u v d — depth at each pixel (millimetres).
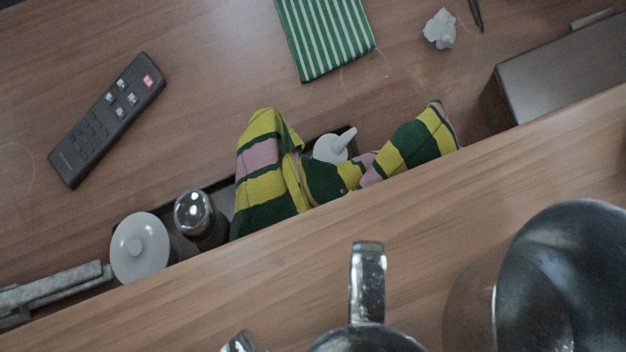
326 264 478
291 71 763
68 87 772
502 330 459
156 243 648
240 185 630
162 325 473
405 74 755
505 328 459
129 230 652
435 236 479
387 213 484
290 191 634
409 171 492
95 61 778
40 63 781
